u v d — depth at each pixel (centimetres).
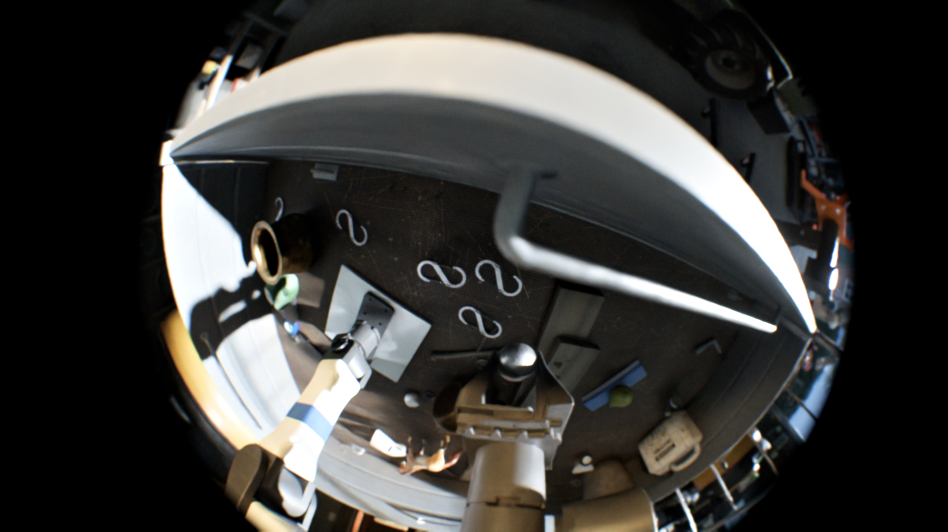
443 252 37.8
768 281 6.1
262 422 29.1
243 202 27.2
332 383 22.2
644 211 8.7
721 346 45.5
